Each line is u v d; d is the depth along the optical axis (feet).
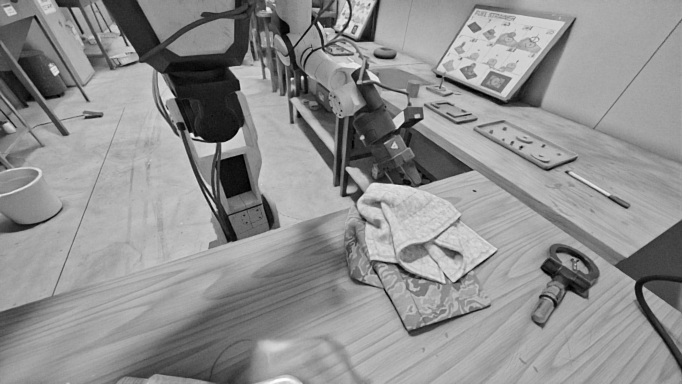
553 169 2.266
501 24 3.546
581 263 1.403
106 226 5.021
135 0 1.191
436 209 1.531
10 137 6.166
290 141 8.019
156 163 6.701
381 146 1.907
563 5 2.998
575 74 3.056
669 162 2.503
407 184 5.159
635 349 1.073
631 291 1.287
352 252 1.306
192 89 1.658
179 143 7.522
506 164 2.282
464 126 2.852
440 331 1.080
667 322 1.173
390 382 0.931
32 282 4.075
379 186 1.561
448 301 1.142
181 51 1.407
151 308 1.078
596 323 1.149
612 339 1.099
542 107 3.454
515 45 3.368
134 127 8.080
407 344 1.033
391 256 1.253
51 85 9.066
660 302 1.250
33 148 6.871
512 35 3.414
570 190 2.037
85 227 4.970
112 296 1.106
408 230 1.284
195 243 4.844
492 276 1.304
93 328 1.006
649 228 1.751
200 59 1.515
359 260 1.276
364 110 1.877
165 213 5.379
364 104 1.869
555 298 1.164
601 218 1.800
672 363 1.041
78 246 4.635
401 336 1.055
